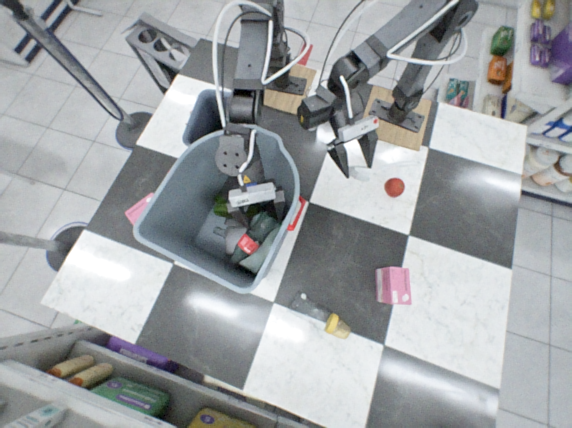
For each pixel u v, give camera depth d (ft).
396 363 2.233
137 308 2.394
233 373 2.227
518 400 4.454
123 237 2.596
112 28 7.165
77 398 2.408
